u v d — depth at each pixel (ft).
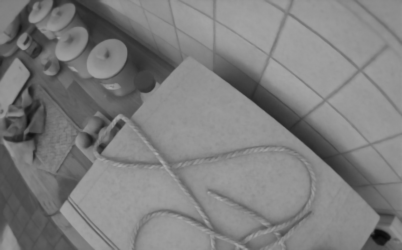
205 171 1.175
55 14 1.856
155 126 1.230
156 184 1.170
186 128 1.222
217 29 1.204
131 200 1.157
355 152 1.156
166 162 1.146
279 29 0.871
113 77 1.830
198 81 1.271
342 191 1.120
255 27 0.971
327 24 0.659
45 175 2.089
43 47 2.427
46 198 2.039
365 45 0.595
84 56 1.946
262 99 1.553
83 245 1.937
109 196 1.163
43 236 4.769
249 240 1.096
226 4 0.960
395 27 0.460
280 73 1.144
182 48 1.769
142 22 1.836
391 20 0.454
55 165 2.093
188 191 1.136
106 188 1.172
